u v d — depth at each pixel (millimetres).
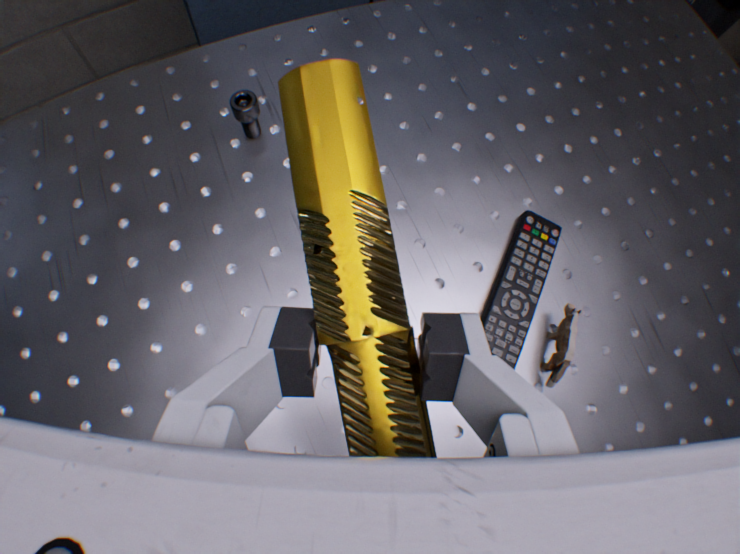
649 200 492
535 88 519
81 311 376
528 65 530
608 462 56
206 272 403
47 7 744
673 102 553
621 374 422
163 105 451
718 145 542
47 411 345
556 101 517
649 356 432
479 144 482
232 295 400
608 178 492
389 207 445
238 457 56
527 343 420
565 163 490
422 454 90
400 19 528
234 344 387
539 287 417
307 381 93
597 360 423
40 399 347
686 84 571
